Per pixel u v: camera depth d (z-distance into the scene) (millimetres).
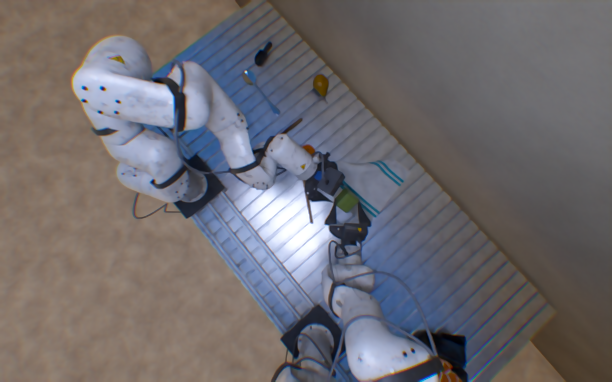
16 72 1851
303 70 997
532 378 1561
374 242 907
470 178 987
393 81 979
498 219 1014
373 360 362
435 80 801
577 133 563
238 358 1584
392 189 931
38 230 1696
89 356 1590
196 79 431
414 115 1013
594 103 501
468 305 876
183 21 1900
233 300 1631
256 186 625
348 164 924
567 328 1132
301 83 990
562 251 842
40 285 1649
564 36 471
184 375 1573
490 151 809
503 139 737
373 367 360
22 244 1685
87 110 456
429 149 1087
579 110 531
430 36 708
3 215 1711
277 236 911
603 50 440
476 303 877
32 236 1691
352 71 1181
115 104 380
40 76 1845
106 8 1917
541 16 479
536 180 738
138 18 1905
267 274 888
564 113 558
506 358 853
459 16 606
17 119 1802
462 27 617
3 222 1705
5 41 1884
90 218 1706
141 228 1695
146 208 1713
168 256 1670
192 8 1914
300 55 1006
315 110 974
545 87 555
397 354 369
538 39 507
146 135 529
